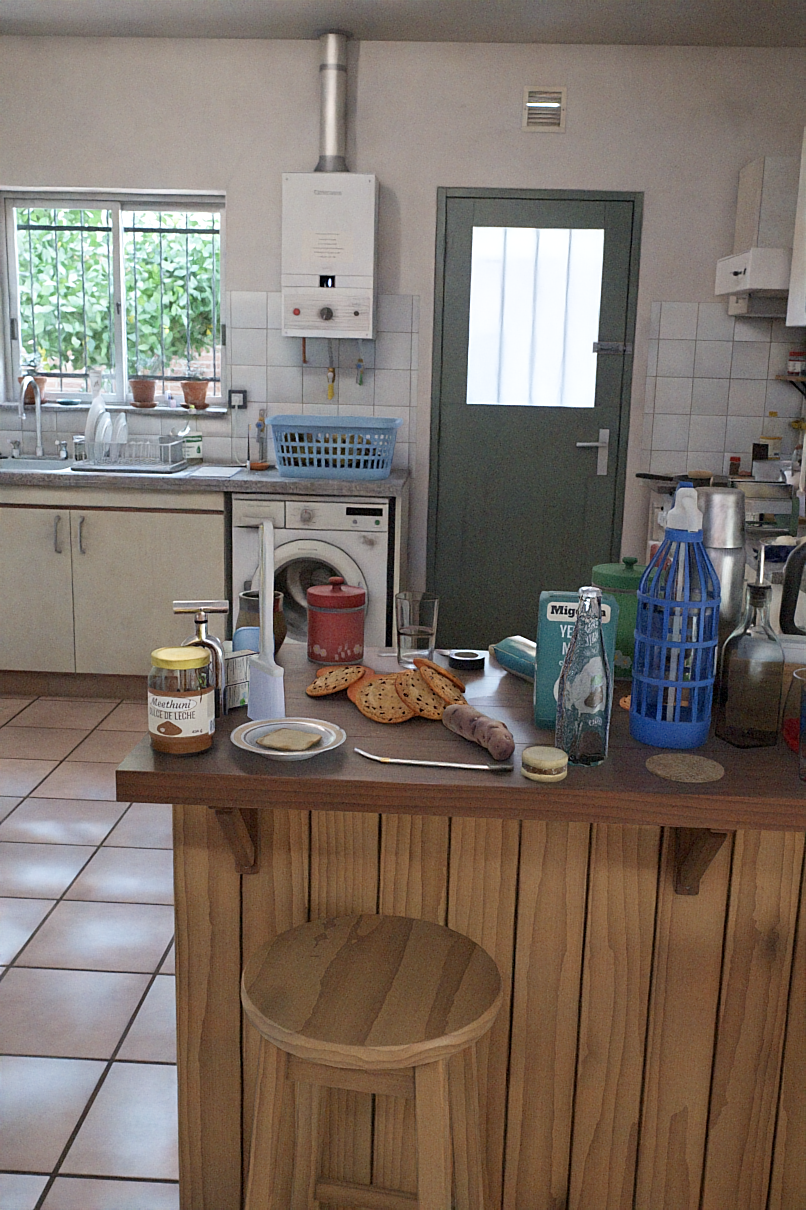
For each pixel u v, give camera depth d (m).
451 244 4.827
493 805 1.359
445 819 1.633
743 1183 1.730
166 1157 2.098
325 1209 1.775
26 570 4.611
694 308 4.828
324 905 1.669
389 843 1.644
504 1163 1.746
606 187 4.748
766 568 2.913
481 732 1.456
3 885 3.119
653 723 1.495
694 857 1.515
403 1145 1.745
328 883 1.662
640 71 4.650
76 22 4.519
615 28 4.400
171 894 3.094
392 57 4.686
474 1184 1.591
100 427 4.628
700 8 4.116
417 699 1.580
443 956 1.495
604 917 1.652
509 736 1.432
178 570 4.580
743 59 4.622
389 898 1.662
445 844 1.640
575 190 4.754
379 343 4.922
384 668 1.834
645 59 4.640
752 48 4.612
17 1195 1.996
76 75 4.760
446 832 1.637
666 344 4.864
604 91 4.672
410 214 4.809
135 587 4.604
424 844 1.642
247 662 1.613
